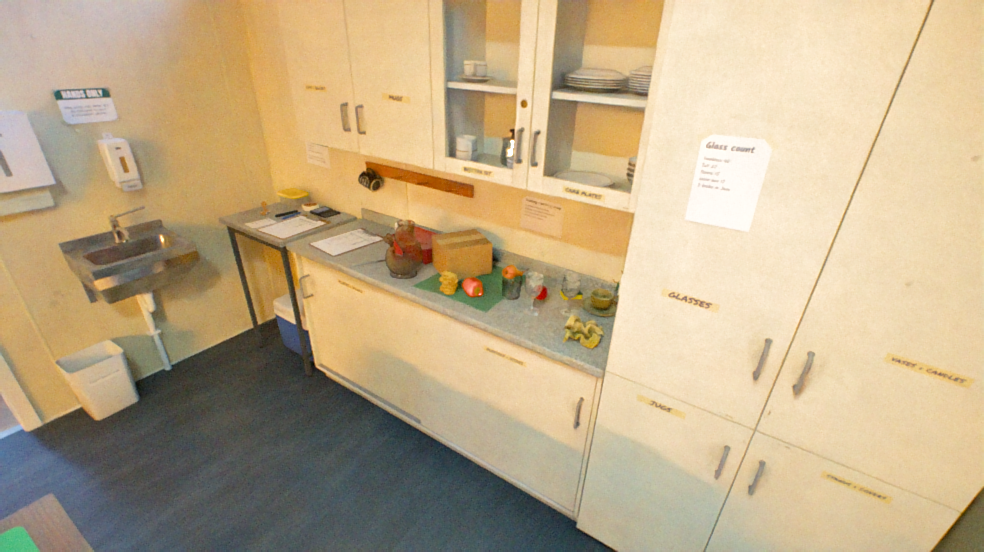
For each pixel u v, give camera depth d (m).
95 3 2.061
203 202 2.694
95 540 1.824
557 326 1.703
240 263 2.706
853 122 0.894
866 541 1.200
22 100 1.959
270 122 2.819
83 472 2.101
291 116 2.682
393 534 1.897
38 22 1.931
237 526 1.901
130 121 2.293
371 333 2.260
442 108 1.647
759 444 1.265
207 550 1.808
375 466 2.196
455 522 1.955
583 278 1.962
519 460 1.954
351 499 2.033
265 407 2.514
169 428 2.355
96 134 2.198
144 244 2.412
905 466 1.078
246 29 2.609
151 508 1.957
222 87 2.599
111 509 1.945
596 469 1.658
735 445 1.307
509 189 2.025
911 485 1.086
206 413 2.457
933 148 0.844
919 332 0.964
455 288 1.886
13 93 1.931
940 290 0.918
